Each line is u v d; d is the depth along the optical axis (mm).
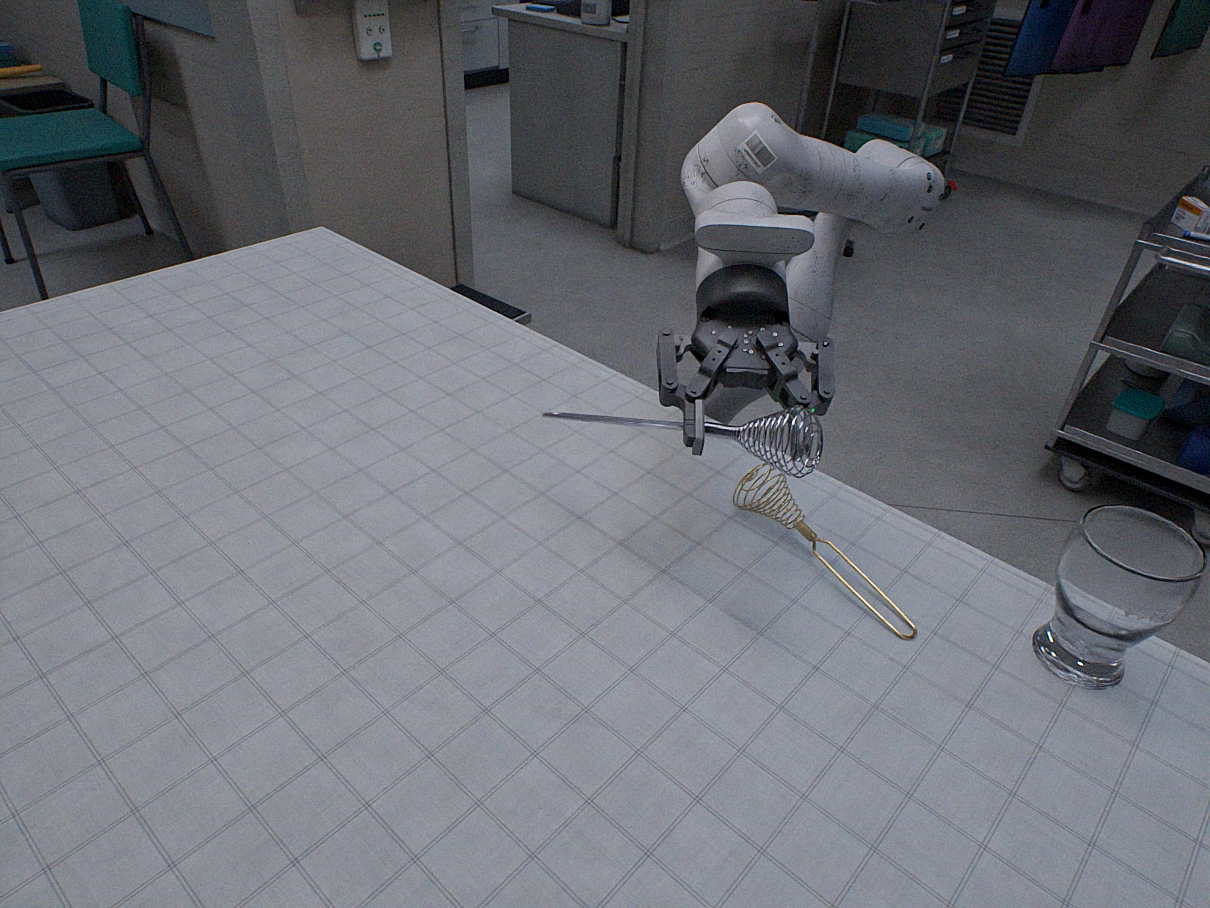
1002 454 2229
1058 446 2057
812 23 3461
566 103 3324
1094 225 3750
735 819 528
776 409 2363
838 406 2391
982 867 510
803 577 710
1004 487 2109
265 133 1925
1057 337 2816
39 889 475
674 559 721
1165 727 601
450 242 2464
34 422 844
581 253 3226
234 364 954
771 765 560
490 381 949
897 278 3165
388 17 1987
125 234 3169
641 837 515
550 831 516
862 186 871
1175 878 510
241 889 479
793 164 755
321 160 2042
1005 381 2554
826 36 3588
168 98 2743
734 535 751
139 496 757
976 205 3907
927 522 1981
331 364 964
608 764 555
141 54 2530
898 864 509
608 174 3334
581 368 983
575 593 683
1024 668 640
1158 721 605
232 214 2791
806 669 629
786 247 637
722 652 639
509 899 481
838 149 847
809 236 627
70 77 3209
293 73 1900
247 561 696
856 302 2973
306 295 1107
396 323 1054
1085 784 560
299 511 750
